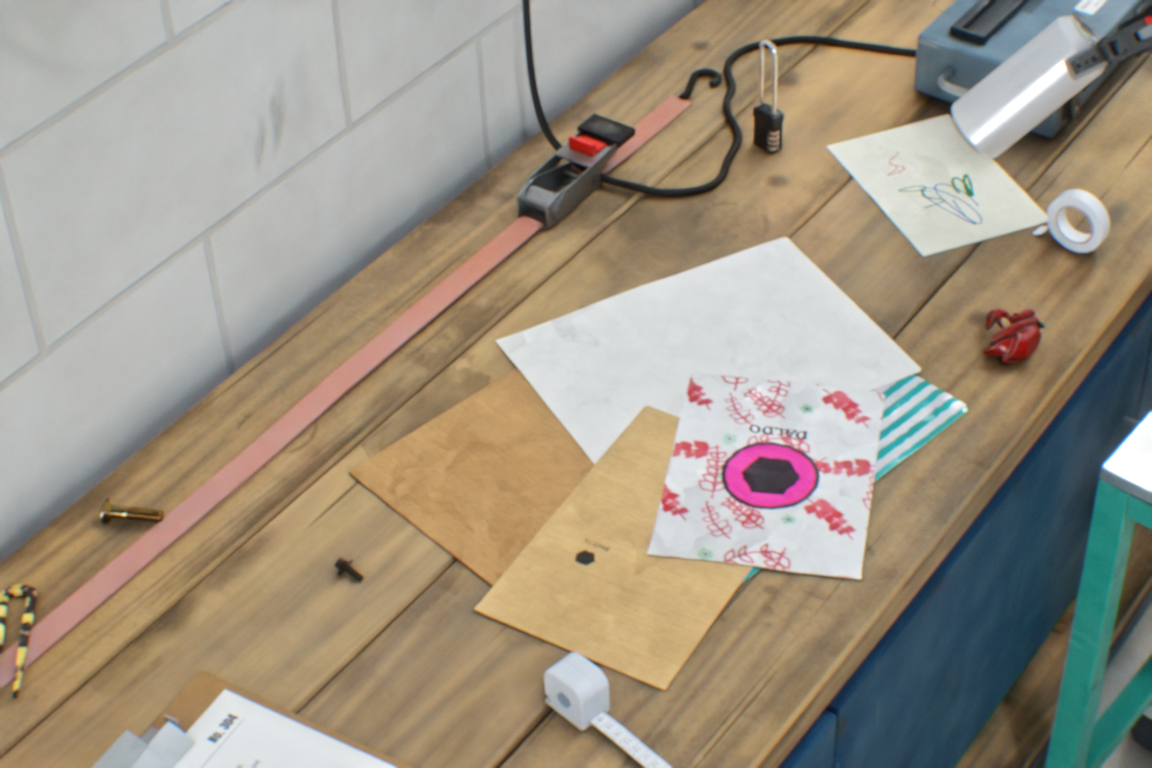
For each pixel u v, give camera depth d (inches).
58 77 63.00
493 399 72.81
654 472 69.51
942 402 71.86
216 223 72.12
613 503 68.46
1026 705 97.54
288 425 72.04
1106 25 85.42
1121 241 78.81
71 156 64.78
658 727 61.19
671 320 75.77
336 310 77.19
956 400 71.93
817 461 69.66
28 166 63.32
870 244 79.17
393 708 62.11
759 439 70.53
